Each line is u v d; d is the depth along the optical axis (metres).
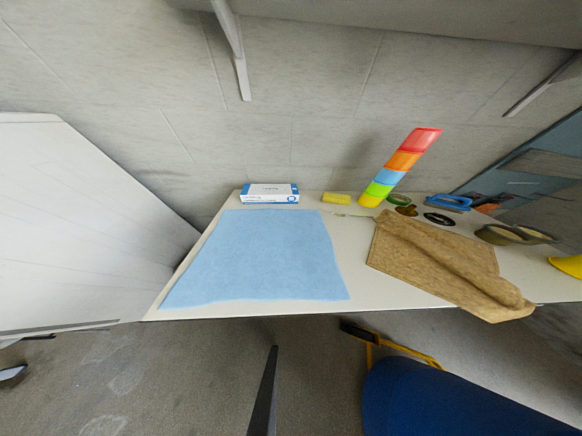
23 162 0.298
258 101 0.370
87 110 0.374
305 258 0.334
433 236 0.399
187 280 0.277
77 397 0.561
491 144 0.499
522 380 0.652
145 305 0.563
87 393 0.569
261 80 0.335
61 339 0.698
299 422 0.536
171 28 0.268
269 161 0.527
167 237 0.666
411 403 0.391
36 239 0.314
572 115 0.415
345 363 0.672
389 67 0.323
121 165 0.521
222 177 0.587
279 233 0.403
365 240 0.399
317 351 0.703
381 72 0.330
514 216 0.882
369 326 0.799
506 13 0.217
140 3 0.245
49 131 0.331
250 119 0.405
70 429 0.504
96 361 0.643
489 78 0.346
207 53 0.296
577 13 0.211
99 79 0.324
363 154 0.516
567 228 0.717
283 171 0.570
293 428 0.525
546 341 0.772
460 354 0.717
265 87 0.346
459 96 0.375
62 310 0.352
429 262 0.340
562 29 0.245
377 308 0.254
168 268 0.674
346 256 0.348
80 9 0.248
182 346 0.696
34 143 0.311
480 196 0.737
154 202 0.599
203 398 0.572
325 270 0.309
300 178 0.605
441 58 0.314
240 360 0.665
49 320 0.333
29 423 0.510
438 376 0.441
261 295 0.259
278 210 0.501
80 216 0.382
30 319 0.308
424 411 0.360
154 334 0.729
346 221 0.471
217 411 0.548
